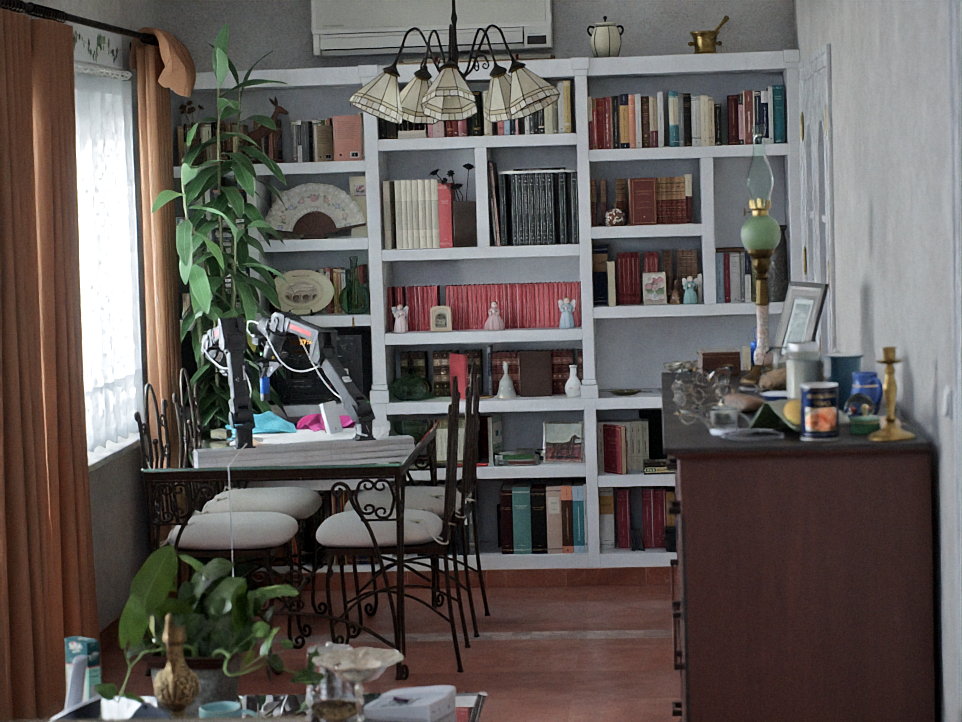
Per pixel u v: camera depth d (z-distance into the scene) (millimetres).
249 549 7647
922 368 5024
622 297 9164
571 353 9256
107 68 8333
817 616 4798
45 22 7036
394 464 7421
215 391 8832
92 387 8027
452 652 7920
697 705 4836
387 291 9227
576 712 6986
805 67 8415
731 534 4798
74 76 7805
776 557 4795
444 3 9143
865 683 4802
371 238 9087
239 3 9416
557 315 9175
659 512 9190
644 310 9028
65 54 7291
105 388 8718
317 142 9111
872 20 5949
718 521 4798
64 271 7213
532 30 9139
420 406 9105
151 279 8688
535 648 7942
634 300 9159
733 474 4787
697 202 9327
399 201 9103
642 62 8944
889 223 5651
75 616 7229
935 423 4813
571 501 9122
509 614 8568
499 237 9080
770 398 5529
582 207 9007
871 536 4774
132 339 8531
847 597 4789
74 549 7220
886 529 4770
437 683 7446
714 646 4822
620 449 9076
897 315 5519
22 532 6662
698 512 4800
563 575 9105
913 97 5063
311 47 9407
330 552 7587
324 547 9209
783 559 4794
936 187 4693
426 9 9151
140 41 8708
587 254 9021
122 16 8747
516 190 9060
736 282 9042
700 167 9080
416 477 9132
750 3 9244
